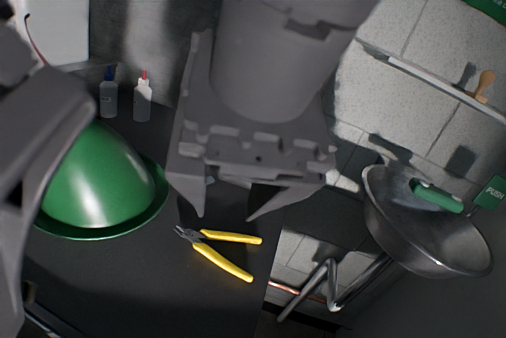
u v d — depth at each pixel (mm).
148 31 596
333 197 727
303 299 1029
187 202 401
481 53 426
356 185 686
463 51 438
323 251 848
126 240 303
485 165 542
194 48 141
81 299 220
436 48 455
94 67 566
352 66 533
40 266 229
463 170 569
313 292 985
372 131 597
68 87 50
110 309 224
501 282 428
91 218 288
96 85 606
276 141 117
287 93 96
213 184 461
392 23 459
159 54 624
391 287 851
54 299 208
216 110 109
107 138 307
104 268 260
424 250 302
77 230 281
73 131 55
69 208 275
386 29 469
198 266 307
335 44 77
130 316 226
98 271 254
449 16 413
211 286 288
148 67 652
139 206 340
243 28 76
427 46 459
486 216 541
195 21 556
